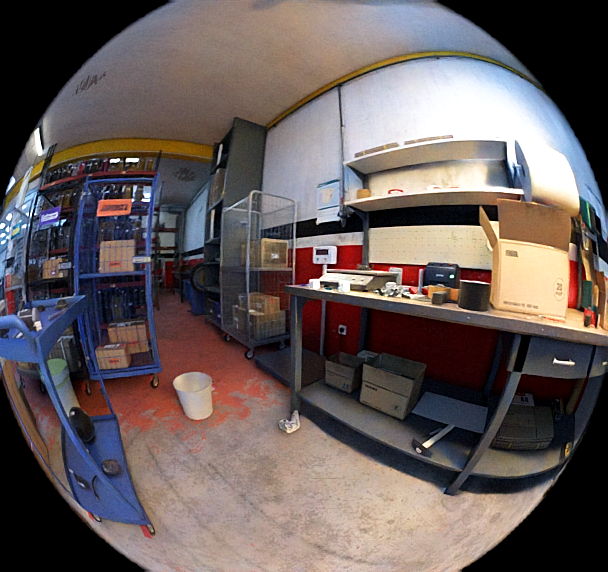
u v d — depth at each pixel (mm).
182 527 337
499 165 806
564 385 368
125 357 1202
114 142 1921
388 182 1533
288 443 1050
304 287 1173
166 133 2467
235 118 2428
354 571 185
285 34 910
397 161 1307
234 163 2591
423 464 767
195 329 3093
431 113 1089
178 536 266
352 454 949
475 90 650
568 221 202
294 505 616
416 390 1004
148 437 846
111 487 182
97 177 1884
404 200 1261
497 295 563
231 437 1049
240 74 1539
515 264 494
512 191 630
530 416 477
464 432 719
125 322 1595
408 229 1443
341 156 1850
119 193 2475
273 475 799
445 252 1246
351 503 612
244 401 1449
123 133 1897
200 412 1150
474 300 553
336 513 561
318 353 2280
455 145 871
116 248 1142
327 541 400
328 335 2157
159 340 2453
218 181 2876
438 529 286
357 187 1765
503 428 542
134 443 743
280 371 1776
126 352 1297
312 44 1087
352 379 1261
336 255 2017
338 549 346
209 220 3319
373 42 910
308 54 1265
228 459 868
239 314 2564
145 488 468
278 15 565
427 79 960
